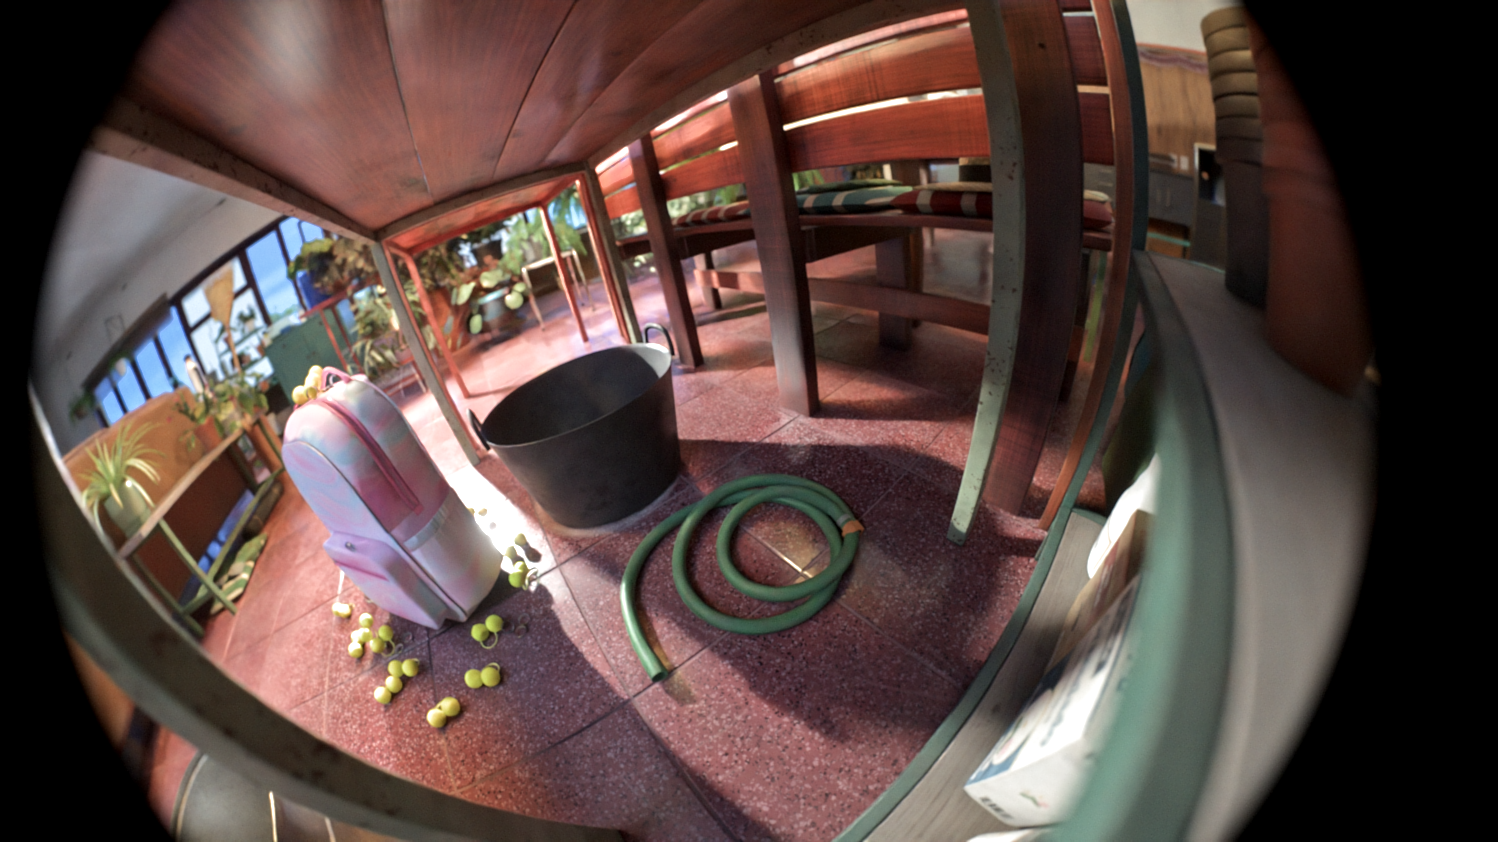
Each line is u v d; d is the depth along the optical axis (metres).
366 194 0.424
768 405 0.973
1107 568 0.199
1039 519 0.479
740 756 0.334
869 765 0.289
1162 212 1.466
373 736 0.344
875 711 0.342
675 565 0.577
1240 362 0.051
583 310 2.582
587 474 0.631
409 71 0.193
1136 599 0.115
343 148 0.249
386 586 0.454
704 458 0.841
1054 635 0.247
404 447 0.475
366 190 0.408
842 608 0.474
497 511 0.820
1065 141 0.236
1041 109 0.237
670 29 0.291
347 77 0.147
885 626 0.432
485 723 0.390
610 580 0.601
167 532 0.368
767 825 0.258
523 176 0.851
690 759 0.339
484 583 0.553
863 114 0.455
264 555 0.800
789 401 0.920
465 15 0.157
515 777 0.322
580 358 0.882
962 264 1.859
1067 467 0.396
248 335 2.020
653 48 0.332
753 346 1.327
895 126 0.428
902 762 0.280
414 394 1.940
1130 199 0.204
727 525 0.623
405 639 0.521
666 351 0.783
